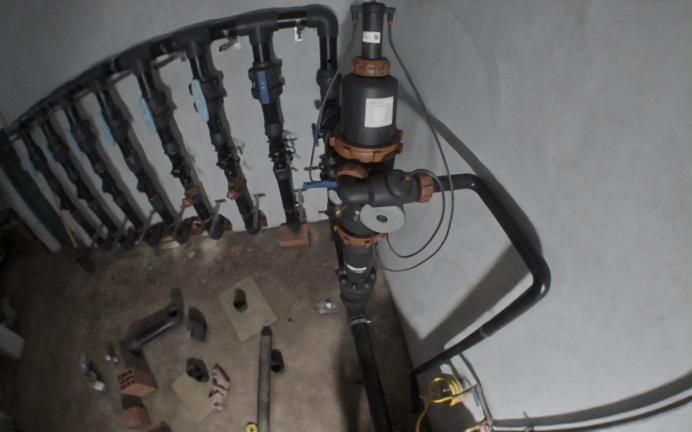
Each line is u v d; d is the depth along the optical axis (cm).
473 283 86.3
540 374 47.6
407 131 132.2
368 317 194.0
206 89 125.5
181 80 138.7
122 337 159.2
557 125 42.2
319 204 252.7
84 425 82.7
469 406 83.7
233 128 176.3
